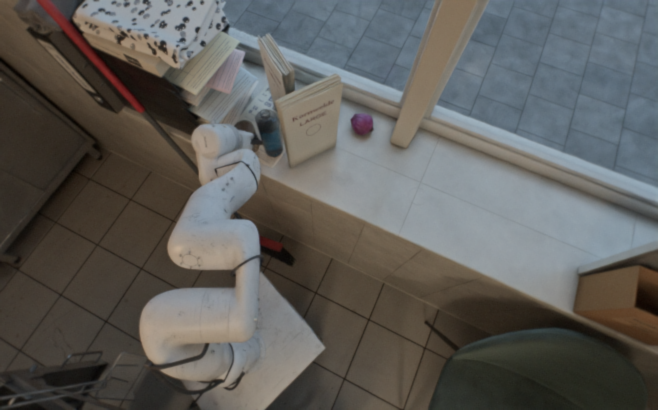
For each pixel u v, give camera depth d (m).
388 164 1.064
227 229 0.528
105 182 1.960
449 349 1.624
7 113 1.445
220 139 0.723
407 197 1.023
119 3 0.798
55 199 1.926
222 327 0.493
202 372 0.542
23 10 0.811
